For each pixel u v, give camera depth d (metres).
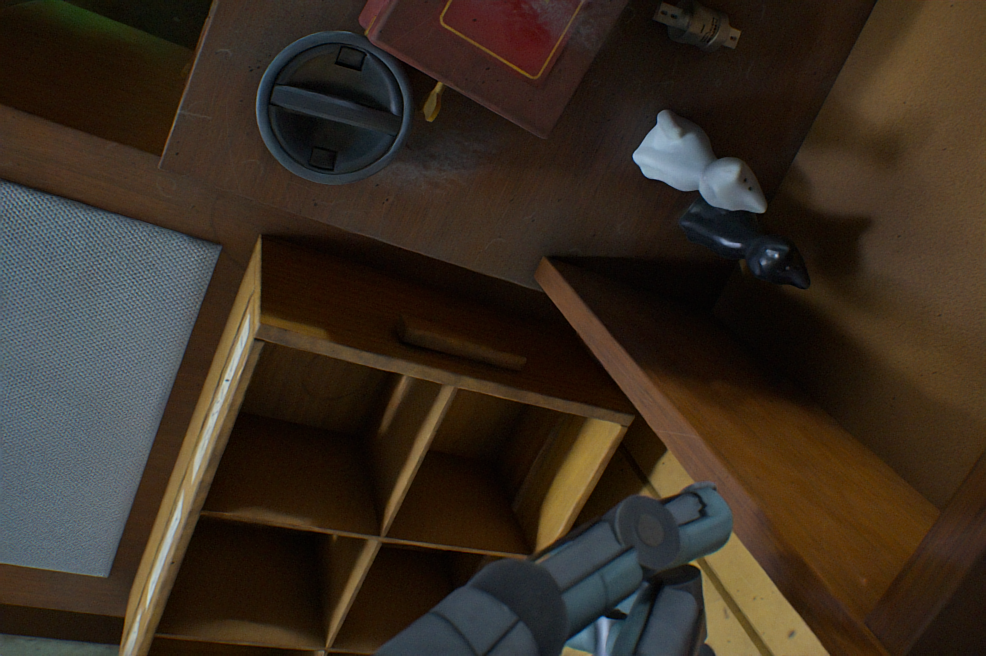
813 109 0.548
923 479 0.388
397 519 0.574
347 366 0.630
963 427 0.377
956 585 0.213
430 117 0.405
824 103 0.545
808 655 0.430
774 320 0.523
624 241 0.537
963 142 0.431
